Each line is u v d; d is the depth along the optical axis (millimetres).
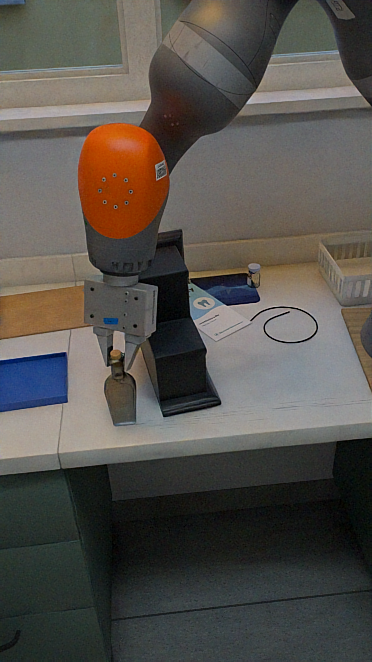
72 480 1096
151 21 1172
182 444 981
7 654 1333
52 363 1142
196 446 987
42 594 1217
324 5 738
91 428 1006
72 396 1075
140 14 1163
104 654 1376
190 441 979
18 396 1068
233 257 1410
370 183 1354
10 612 1242
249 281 1342
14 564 1152
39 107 1236
